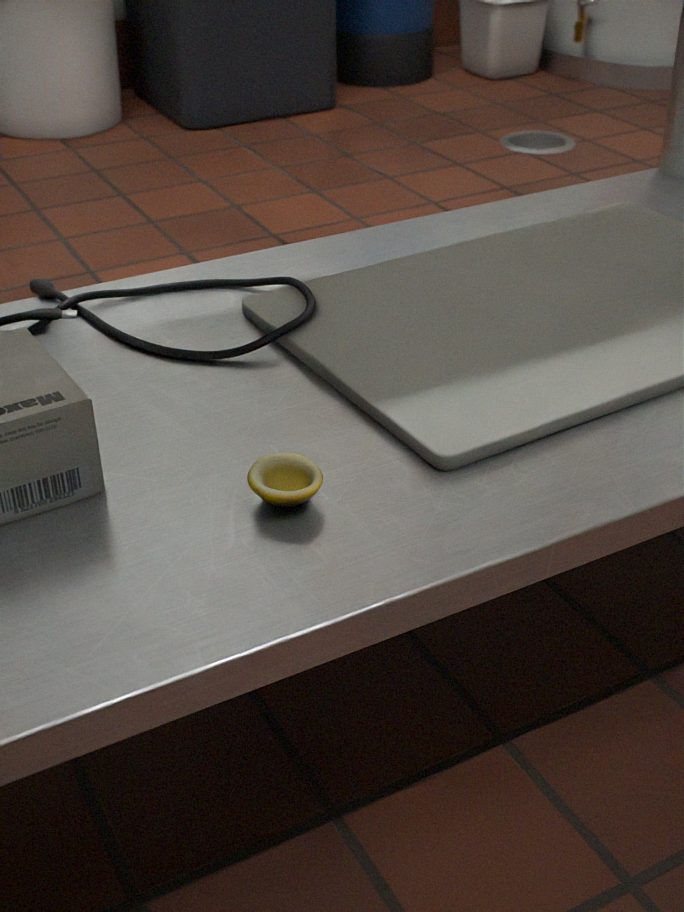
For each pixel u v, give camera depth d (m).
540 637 0.983
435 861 0.786
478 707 0.912
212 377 0.870
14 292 1.613
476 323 0.918
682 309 0.938
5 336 0.772
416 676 0.943
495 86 2.563
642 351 0.874
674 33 2.499
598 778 0.848
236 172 2.060
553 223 1.108
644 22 2.502
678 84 1.214
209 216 1.868
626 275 0.998
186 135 2.257
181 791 0.841
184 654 0.605
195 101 2.248
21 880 0.776
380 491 0.735
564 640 0.979
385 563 0.671
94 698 0.577
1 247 1.758
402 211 1.882
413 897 0.762
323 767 0.859
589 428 0.801
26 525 0.706
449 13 2.879
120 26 2.495
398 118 2.350
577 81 2.596
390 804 0.829
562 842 0.799
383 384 0.832
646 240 1.068
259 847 0.797
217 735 0.888
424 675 0.944
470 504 0.722
